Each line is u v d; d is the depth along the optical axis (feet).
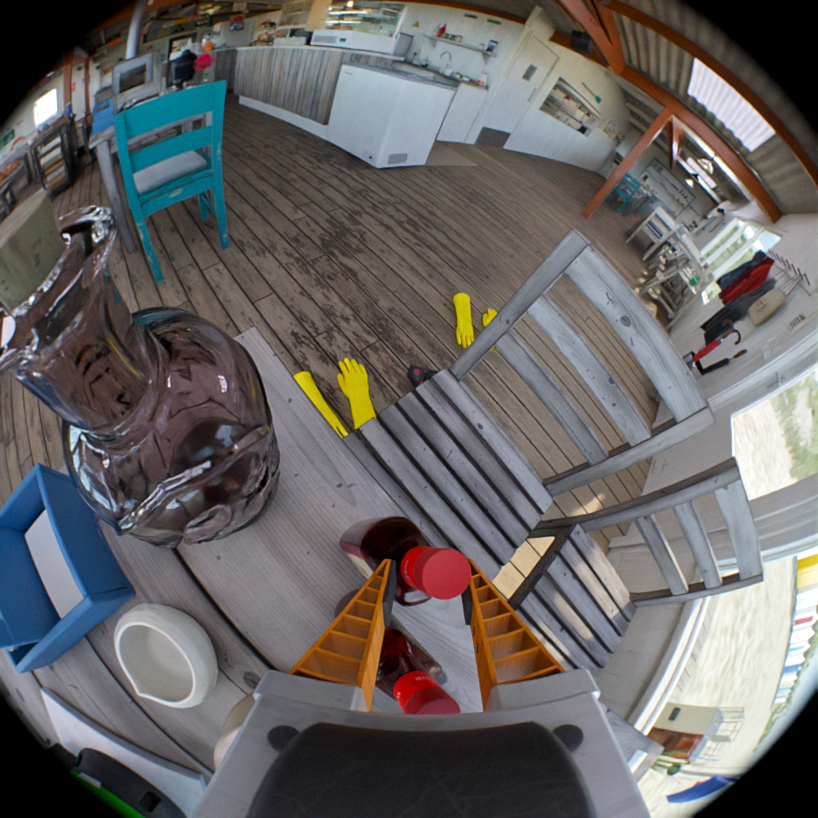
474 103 7.845
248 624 0.651
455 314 4.855
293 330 3.870
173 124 2.227
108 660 0.392
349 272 4.567
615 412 1.612
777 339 2.668
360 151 6.112
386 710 0.637
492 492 2.134
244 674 0.574
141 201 2.293
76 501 0.511
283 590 0.726
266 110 7.127
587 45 2.796
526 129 10.882
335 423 3.472
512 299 1.765
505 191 8.221
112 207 2.514
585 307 6.473
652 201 19.404
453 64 7.053
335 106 5.404
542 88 7.936
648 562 3.048
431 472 2.054
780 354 2.415
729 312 4.560
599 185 17.647
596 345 5.945
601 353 5.896
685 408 1.249
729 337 4.556
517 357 1.961
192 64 5.568
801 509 1.081
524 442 4.263
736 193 8.635
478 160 9.116
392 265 4.913
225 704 0.500
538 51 5.503
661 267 8.869
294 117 6.710
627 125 15.066
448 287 5.088
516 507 2.142
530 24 3.865
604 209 13.074
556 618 1.899
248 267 4.065
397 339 4.298
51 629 0.225
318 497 0.866
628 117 13.615
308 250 4.532
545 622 1.824
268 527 0.786
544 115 10.211
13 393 1.897
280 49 4.320
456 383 2.411
